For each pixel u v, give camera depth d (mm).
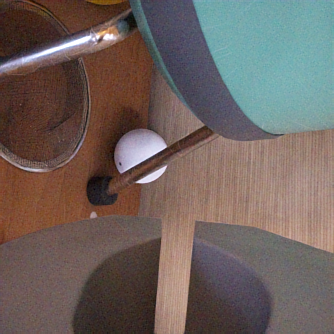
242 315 85
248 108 250
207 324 98
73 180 396
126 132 457
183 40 226
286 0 202
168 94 499
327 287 77
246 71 229
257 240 105
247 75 230
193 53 228
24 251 81
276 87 232
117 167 429
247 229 119
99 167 423
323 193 403
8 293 67
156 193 476
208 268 97
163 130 491
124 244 90
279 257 90
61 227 102
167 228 461
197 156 465
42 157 371
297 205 410
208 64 230
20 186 352
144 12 226
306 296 73
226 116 255
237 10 211
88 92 416
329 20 201
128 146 417
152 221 119
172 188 469
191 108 256
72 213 393
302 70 221
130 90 467
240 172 441
